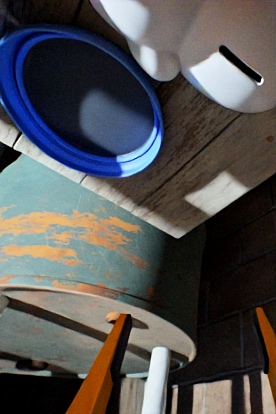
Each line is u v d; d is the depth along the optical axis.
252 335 1.054
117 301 0.486
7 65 0.344
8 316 0.561
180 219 0.551
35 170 0.638
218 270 1.375
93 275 0.495
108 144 0.427
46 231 0.523
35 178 0.618
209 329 1.232
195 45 0.210
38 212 0.550
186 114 0.390
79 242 0.521
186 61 0.225
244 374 1.003
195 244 0.739
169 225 0.566
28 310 0.541
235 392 0.997
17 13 0.325
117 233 0.559
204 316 1.294
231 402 0.992
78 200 0.576
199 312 1.333
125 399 1.350
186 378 1.199
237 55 0.207
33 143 0.396
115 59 0.342
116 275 0.513
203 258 1.518
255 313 0.154
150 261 0.571
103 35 0.328
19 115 0.381
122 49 0.336
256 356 1.000
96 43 0.303
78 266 0.494
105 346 0.134
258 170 0.454
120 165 0.441
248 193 1.492
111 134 0.413
